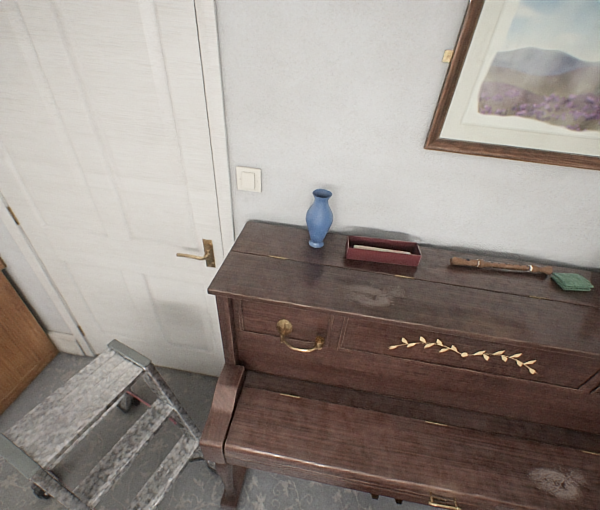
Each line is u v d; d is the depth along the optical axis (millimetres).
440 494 904
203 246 1287
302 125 933
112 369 1135
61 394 1051
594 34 705
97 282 1556
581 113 800
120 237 1338
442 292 902
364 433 993
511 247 1069
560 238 1021
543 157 870
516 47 741
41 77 982
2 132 1120
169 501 1435
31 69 968
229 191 1096
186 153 1051
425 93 832
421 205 1028
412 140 909
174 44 858
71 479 1476
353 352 982
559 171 897
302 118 921
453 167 937
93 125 1052
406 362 971
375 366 1009
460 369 942
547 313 864
